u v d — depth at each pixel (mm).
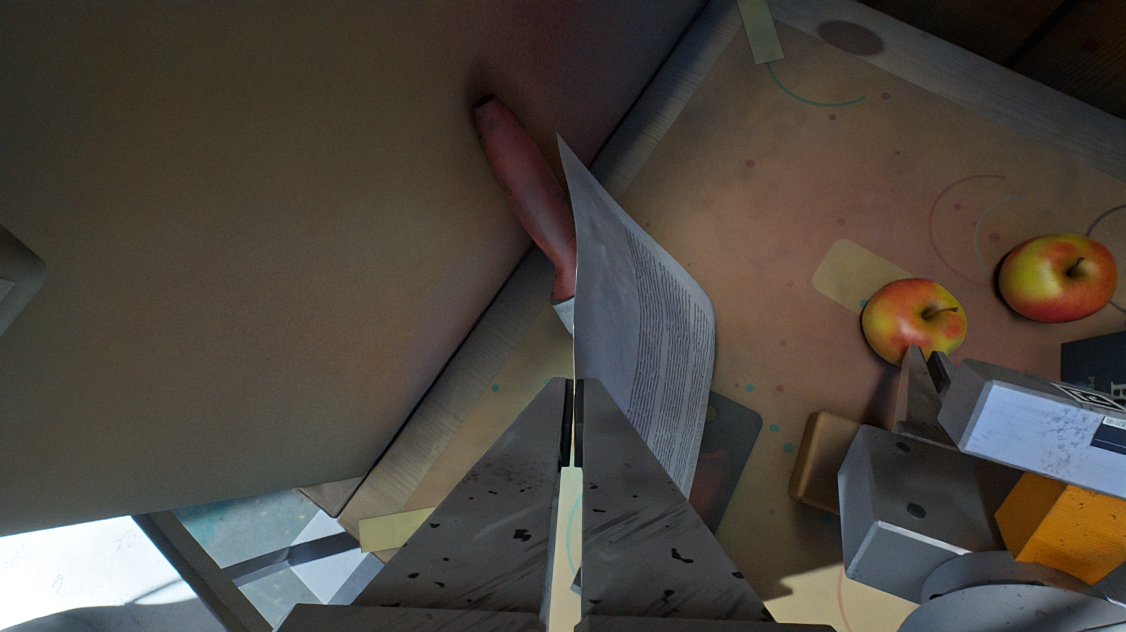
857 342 416
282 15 170
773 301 430
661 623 58
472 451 433
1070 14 410
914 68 458
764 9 486
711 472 404
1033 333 402
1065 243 363
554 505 97
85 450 199
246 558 1299
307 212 226
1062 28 422
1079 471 164
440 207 311
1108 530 171
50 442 185
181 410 228
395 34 213
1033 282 367
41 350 165
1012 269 380
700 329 361
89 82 138
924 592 208
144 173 162
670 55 489
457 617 59
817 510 394
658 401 263
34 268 109
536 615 63
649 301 288
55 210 147
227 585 486
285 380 278
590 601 66
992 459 172
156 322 194
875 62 463
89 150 146
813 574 386
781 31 480
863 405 406
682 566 73
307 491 443
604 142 480
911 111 450
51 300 160
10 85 125
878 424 402
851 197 440
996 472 237
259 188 199
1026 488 189
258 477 307
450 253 352
